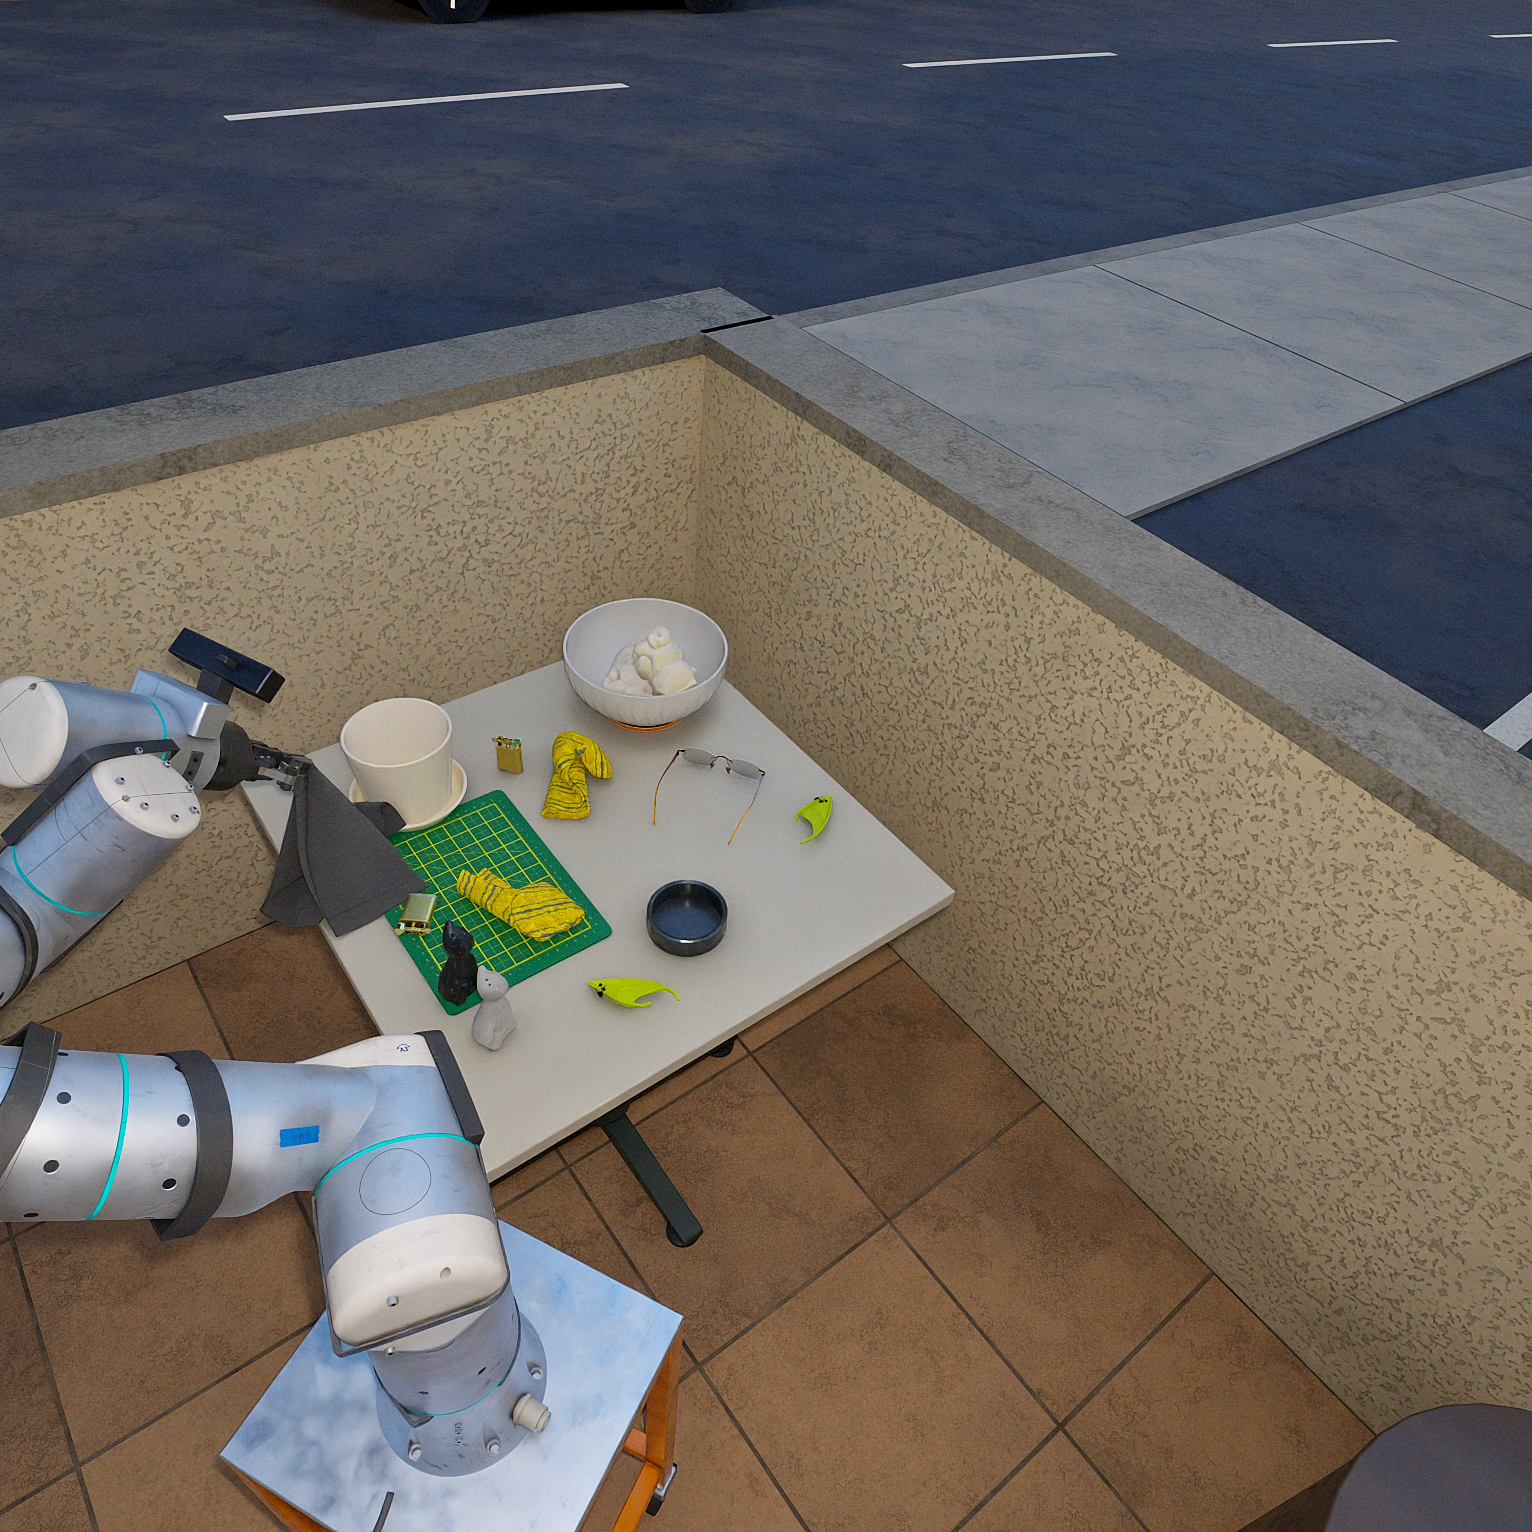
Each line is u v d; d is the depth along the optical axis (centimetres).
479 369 182.4
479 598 207.0
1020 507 163.2
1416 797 123.7
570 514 208.7
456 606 204.8
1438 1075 136.3
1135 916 169.5
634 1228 183.1
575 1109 117.5
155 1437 154.4
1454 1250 143.8
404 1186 74.9
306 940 219.9
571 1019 125.7
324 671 195.1
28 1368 159.2
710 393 209.2
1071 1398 169.0
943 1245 185.3
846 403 184.3
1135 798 160.5
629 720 155.5
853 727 212.4
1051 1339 175.3
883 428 178.5
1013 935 196.1
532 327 196.9
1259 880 147.8
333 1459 98.2
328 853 130.3
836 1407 165.4
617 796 152.5
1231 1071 165.1
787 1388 166.9
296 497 172.7
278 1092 74.5
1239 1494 160.7
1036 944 191.8
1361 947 138.7
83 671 167.5
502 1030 120.3
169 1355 162.4
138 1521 146.8
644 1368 106.2
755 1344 171.2
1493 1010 127.1
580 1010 126.7
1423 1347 154.1
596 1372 105.6
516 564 207.7
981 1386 169.3
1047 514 162.3
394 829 141.5
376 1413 101.3
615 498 213.2
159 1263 172.0
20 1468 149.9
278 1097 74.2
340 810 130.9
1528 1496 93.1
